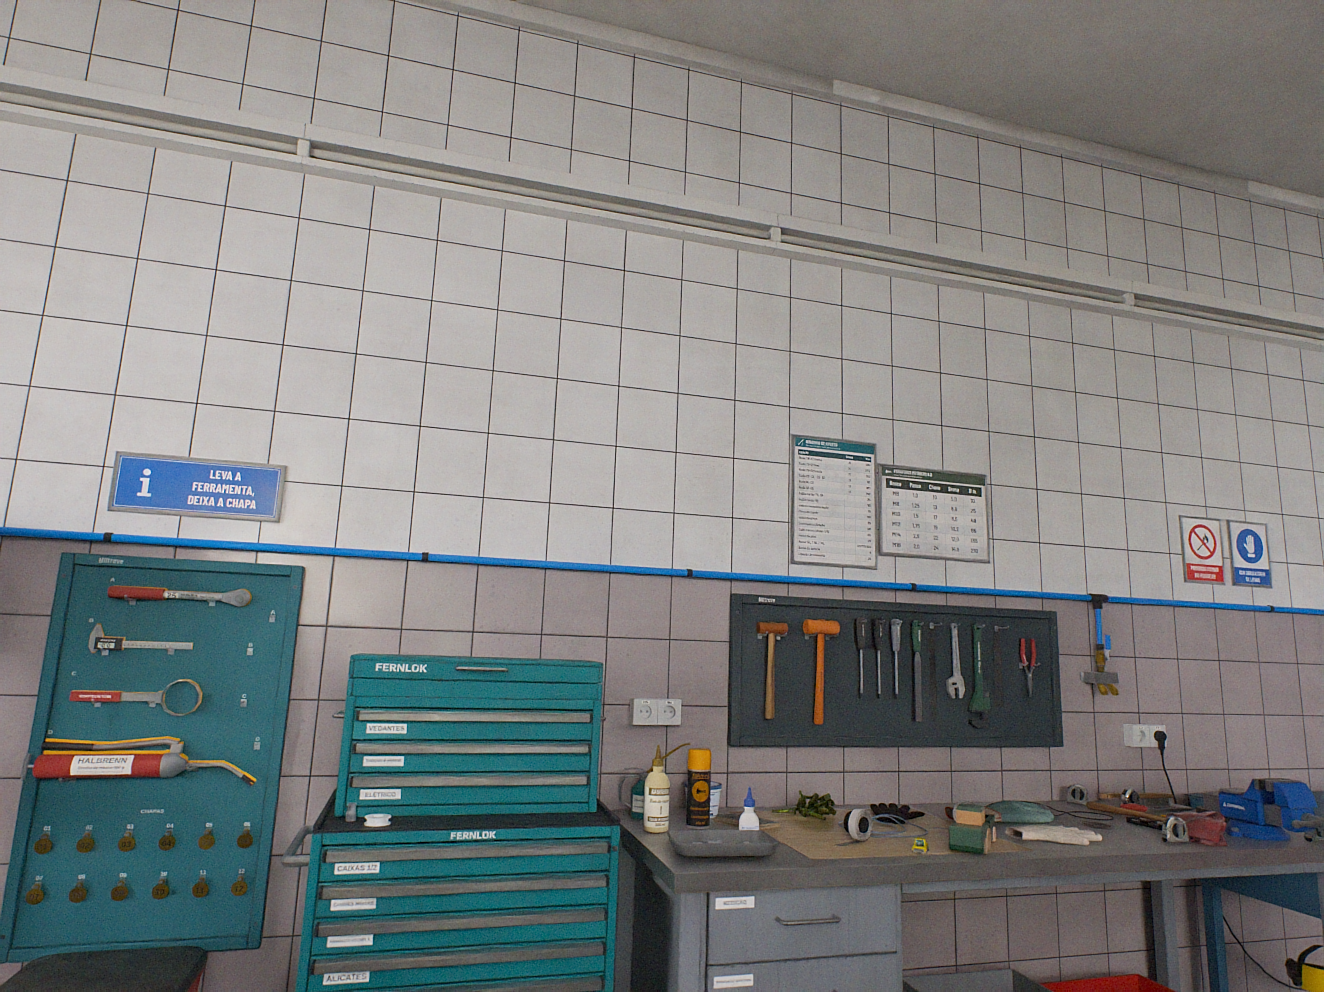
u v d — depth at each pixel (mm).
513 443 2543
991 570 2953
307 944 1740
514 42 2770
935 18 2764
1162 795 2828
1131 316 3319
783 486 2777
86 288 2280
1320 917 2474
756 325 2850
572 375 2633
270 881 2168
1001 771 2829
